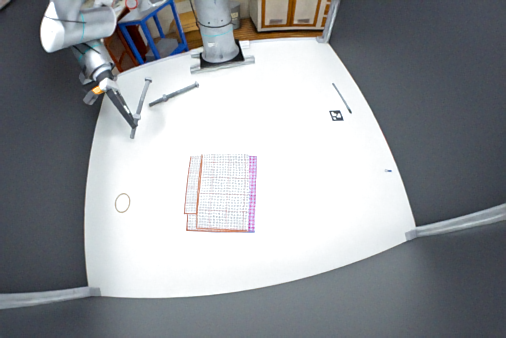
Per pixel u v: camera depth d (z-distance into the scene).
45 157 0.393
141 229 0.536
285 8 1.723
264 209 0.552
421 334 0.093
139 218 0.547
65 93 0.476
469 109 0.258
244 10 2.097
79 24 0.268
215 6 0.487
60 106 0.457
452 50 0.245
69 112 0.507
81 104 0.575
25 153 0.312
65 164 0.485
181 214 0.551
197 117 0.661
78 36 0.290
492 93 0.182
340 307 0.226
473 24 0.155
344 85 0.707
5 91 0.216
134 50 1.516
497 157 0.205
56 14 0.196
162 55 1.665
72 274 0.414
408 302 0.158
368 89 0.642
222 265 0.503
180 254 0.513
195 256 0.511
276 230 0.532
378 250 0.499
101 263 0.496
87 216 0.548
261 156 0.605
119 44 1.380
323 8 1.728
